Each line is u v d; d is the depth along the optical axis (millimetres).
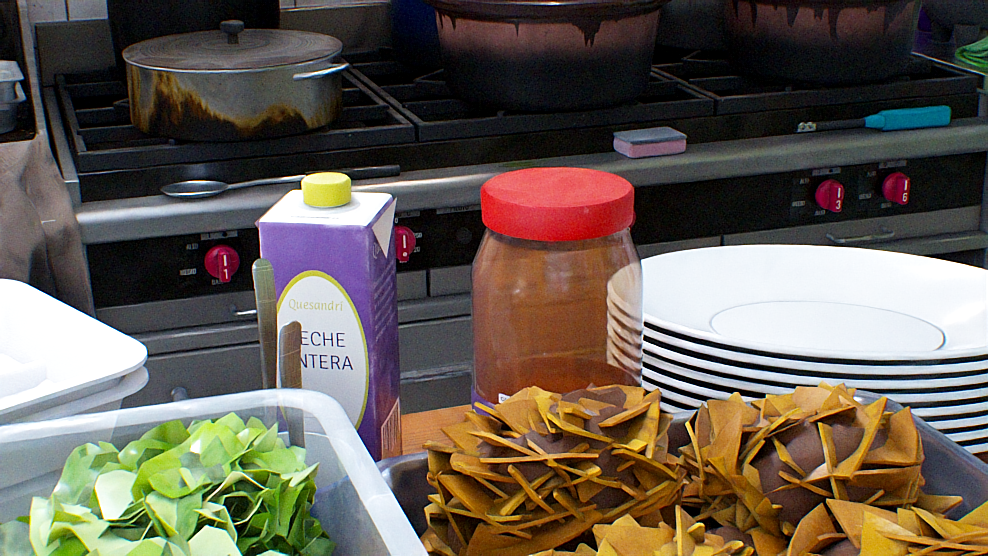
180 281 2063
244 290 2102
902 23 2314
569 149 2227
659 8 2214
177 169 2047
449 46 2213
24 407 812
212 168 2062
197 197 2007
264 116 2028
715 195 2294
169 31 2304
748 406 813
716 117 2290
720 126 2297
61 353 914
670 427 852
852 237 2357
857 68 2308
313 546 691
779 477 768
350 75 2486
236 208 2014
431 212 2152
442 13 2197
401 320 2166
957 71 2467
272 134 2040
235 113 2015
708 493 776
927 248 2427
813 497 769
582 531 712
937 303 1069
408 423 1090
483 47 2152
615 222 877
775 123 2326
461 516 735
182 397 2054
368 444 946
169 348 2066
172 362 2074
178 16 2295
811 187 2345
